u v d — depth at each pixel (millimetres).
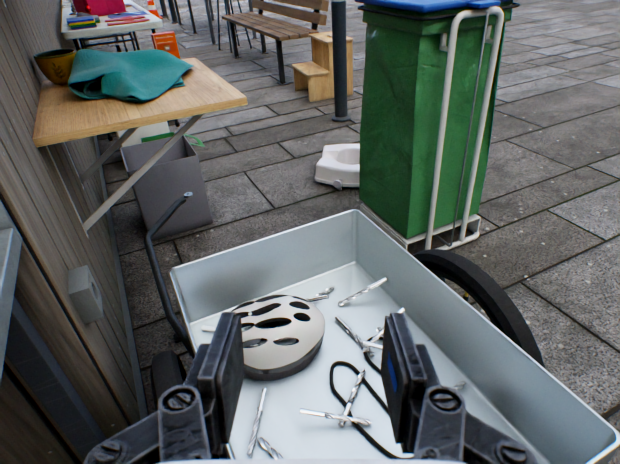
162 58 1317
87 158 1916
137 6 3457
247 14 4907
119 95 1110
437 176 1514
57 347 768
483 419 860
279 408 906
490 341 831
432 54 1310
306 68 3548
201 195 1943
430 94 1382
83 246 1089
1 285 508
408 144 1498
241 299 1165
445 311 941
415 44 1323
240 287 1142
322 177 2280
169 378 725
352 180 2220
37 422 830
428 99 1387
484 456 113
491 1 1219
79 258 985
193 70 1356
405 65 1374
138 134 2535
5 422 797
